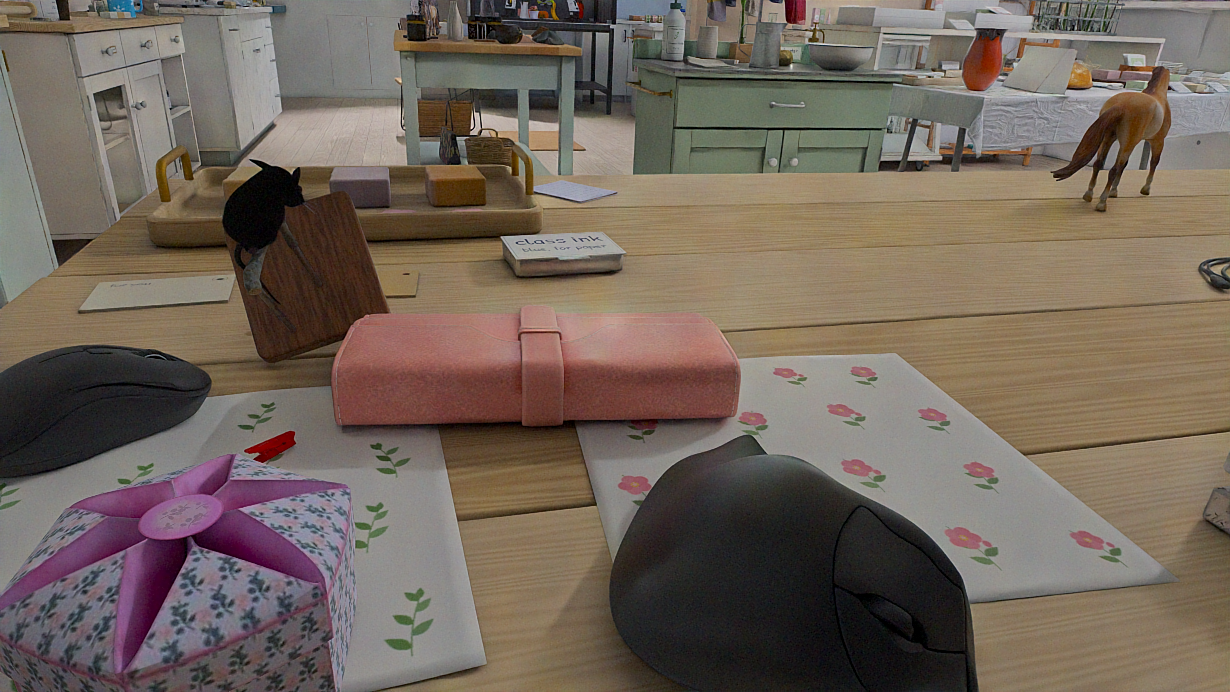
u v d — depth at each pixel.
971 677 0.230
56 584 0.191
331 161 4.783
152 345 0.442
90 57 2.629
